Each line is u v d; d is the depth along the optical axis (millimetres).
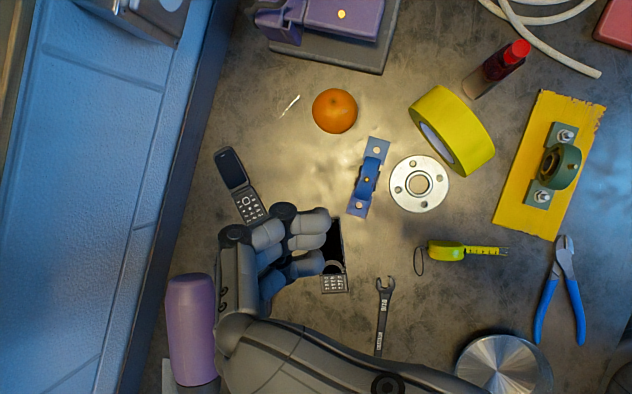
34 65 329
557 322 617
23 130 338
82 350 528
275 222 151
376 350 655
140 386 731
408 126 621
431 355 650
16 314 396
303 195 654
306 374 98
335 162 642
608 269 599
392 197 630
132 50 440
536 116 584
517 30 575
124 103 455
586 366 617
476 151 499
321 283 653
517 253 616
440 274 635
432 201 621
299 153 649
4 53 275
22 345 417
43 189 379
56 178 391
